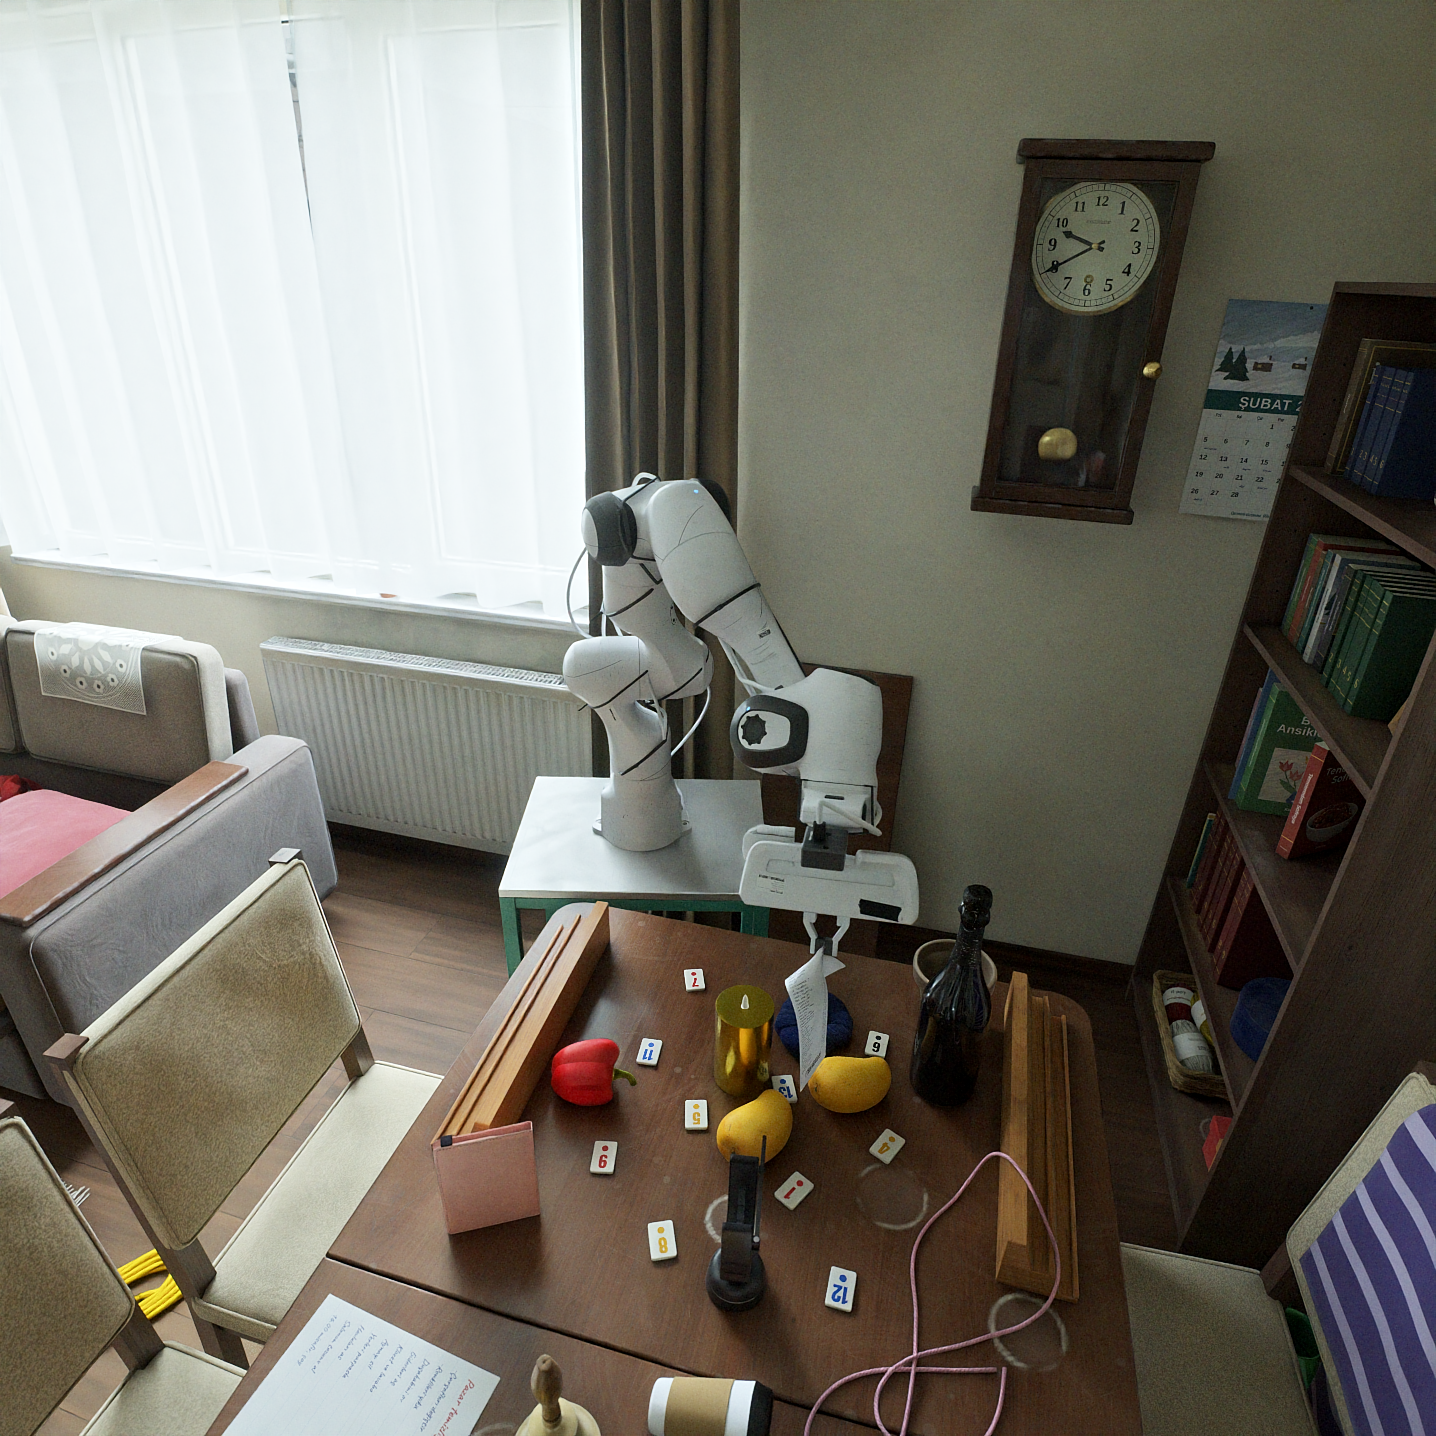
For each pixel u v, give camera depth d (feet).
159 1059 3.538
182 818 6.515
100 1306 3.277
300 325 6.858
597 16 5.241
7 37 6.545
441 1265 3.076
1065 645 6.732
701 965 4.477
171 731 7.299
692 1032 4.079
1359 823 4.104
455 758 8.375
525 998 4.208
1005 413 5.769
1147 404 5.525
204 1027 3.761
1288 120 5.039
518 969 4.418
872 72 5.483
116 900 5.925
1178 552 6.235
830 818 3.034
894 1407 2.706
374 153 6.142
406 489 7.222
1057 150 5.055
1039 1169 3.341
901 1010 4.229
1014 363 5.638
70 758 7.710
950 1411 2.697
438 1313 2.928
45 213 7.096
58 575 9.156
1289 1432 3.390
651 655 4.762
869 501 6.654
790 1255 3.145
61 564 8.944
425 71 5.766
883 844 7.485
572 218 6.281
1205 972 6.074
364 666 8.162
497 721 8.036
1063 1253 3.135
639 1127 3.614
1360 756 4.379
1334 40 4.823
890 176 5.707
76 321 7.496
